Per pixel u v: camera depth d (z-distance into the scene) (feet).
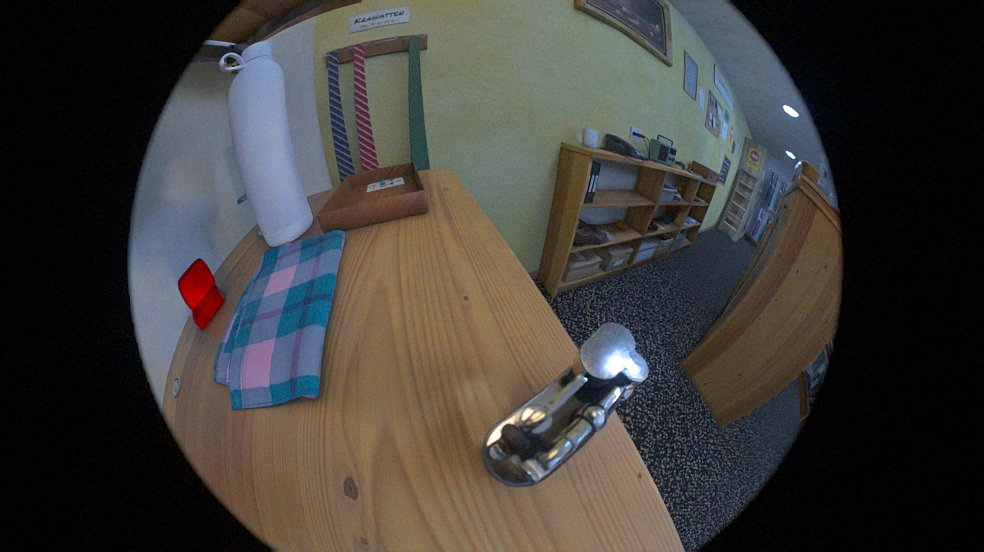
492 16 1.498
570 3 1.357
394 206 0.746
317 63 1.241
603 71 2.264
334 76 1.358
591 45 1.923
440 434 0.247
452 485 0.184
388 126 2.181
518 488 0.180
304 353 0.284
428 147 2.536
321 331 0.343
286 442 0.165
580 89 2.456
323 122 1.797
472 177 3.007
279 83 0.334
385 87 1.841
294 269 0.492
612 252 4.260
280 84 0.343
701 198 5.091
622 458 0.190
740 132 3.990
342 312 0.420
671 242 5.055
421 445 0.230
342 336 0.370
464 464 0.212
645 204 3.504
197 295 0.279
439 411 0.278
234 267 0.523
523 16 1.539
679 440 1.624
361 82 1.547
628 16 1.383
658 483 1.181
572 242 3.445
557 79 2.300
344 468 0.171
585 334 3.601
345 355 0.337
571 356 0.355
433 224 0.743
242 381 0.199
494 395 0.303
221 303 0.347
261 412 0.184
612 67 2.214
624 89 2.523
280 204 0.561
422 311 0.439
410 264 0.564
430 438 0.241
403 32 1.408
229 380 0.181
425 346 0.372
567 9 1.449
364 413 0.256
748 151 4.485
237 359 0.226
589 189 2.979
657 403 2.299
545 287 4.572
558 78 2.290
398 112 2.110
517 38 1.787
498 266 0.562
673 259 5.539
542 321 0.422
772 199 5.140
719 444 1.113
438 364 0.345
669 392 2.386
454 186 1.083
